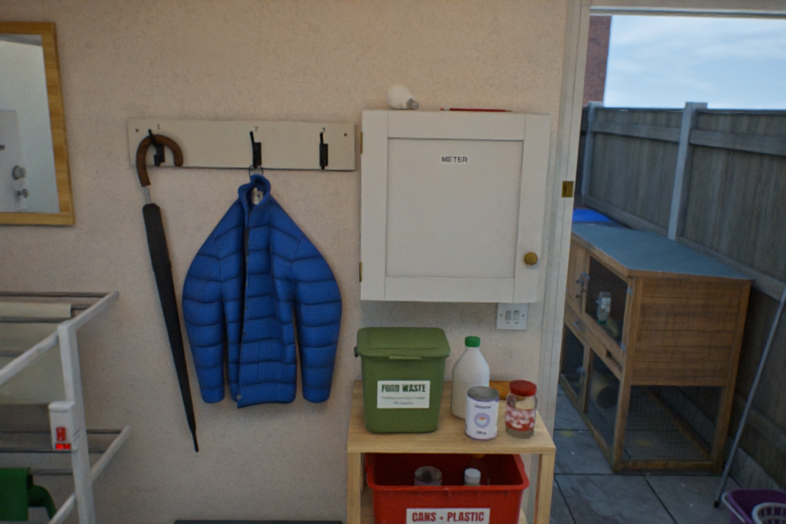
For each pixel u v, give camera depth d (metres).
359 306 1.762
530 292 1.585
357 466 1.477
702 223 3.693
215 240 1.640
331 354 1.728
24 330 1.565
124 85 1.610
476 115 1.480
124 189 1.672
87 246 1.706
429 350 1.471
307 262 1.652
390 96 1.551
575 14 1.593
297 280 1.652
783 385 2.928
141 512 1.900
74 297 1.664
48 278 1.724
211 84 1.614
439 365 1.475
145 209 1.629
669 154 4.128
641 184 4.571
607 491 3.124
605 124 5.206
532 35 1.603
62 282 1.728
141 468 1.866
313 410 1.834
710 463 3.285
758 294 3.141
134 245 1.708
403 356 1.443
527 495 1.915
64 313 1.557
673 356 3.142
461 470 1.841
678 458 3.292
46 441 1.839
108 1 1.562
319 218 1.701
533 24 1.597
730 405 3.206
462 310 1.772
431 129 1.486
